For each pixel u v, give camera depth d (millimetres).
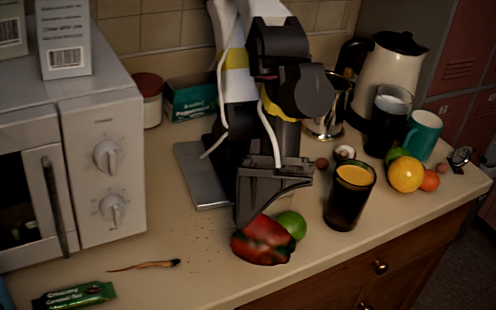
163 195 830
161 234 756
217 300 673
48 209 599
